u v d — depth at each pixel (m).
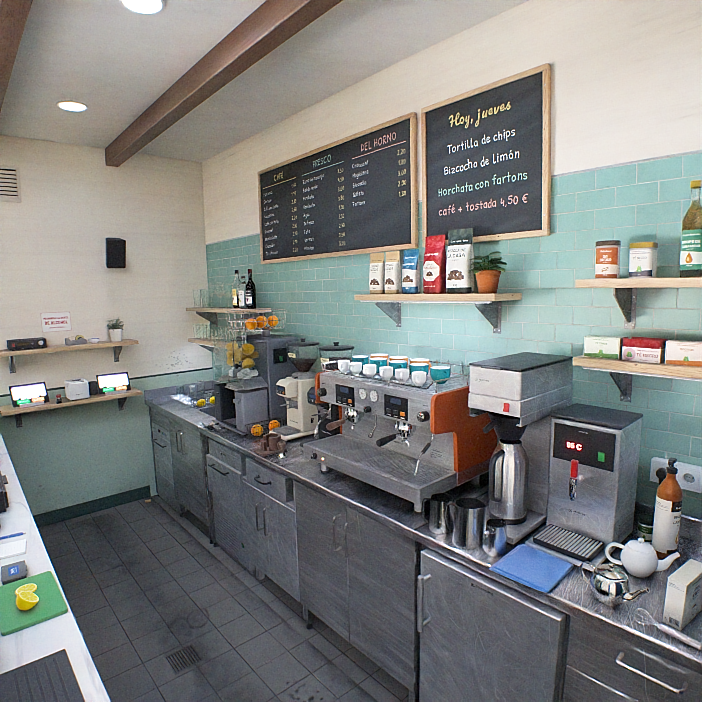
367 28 2.107
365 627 2.094
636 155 1.663
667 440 1.684
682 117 1.539
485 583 1.531
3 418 3.436
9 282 3.393
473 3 1.912
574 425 1.613
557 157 1.883
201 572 3.053
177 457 3.670
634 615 1.262
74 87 2.584
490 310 2.121
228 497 3.039
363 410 2.156
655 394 1.702
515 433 1.698
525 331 2.074
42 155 3.454
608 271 1.649
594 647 1.300
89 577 2.985
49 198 3.514
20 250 3.421
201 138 3.608
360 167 2.717
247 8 1.919
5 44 1.840
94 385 3.759
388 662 1.998
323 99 2.927
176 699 2.049
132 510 3.952
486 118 2.082
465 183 2.203
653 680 1.140
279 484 2.526
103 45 2.152
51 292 3.584
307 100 2.937
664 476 1.649
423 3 1.913
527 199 1.981
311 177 3.066
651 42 1.577
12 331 3.432
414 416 1.924
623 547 1.471
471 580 1.570
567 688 1.373
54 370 3.642
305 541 2.394
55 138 3.424
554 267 1.945
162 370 4.214
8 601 1.317
